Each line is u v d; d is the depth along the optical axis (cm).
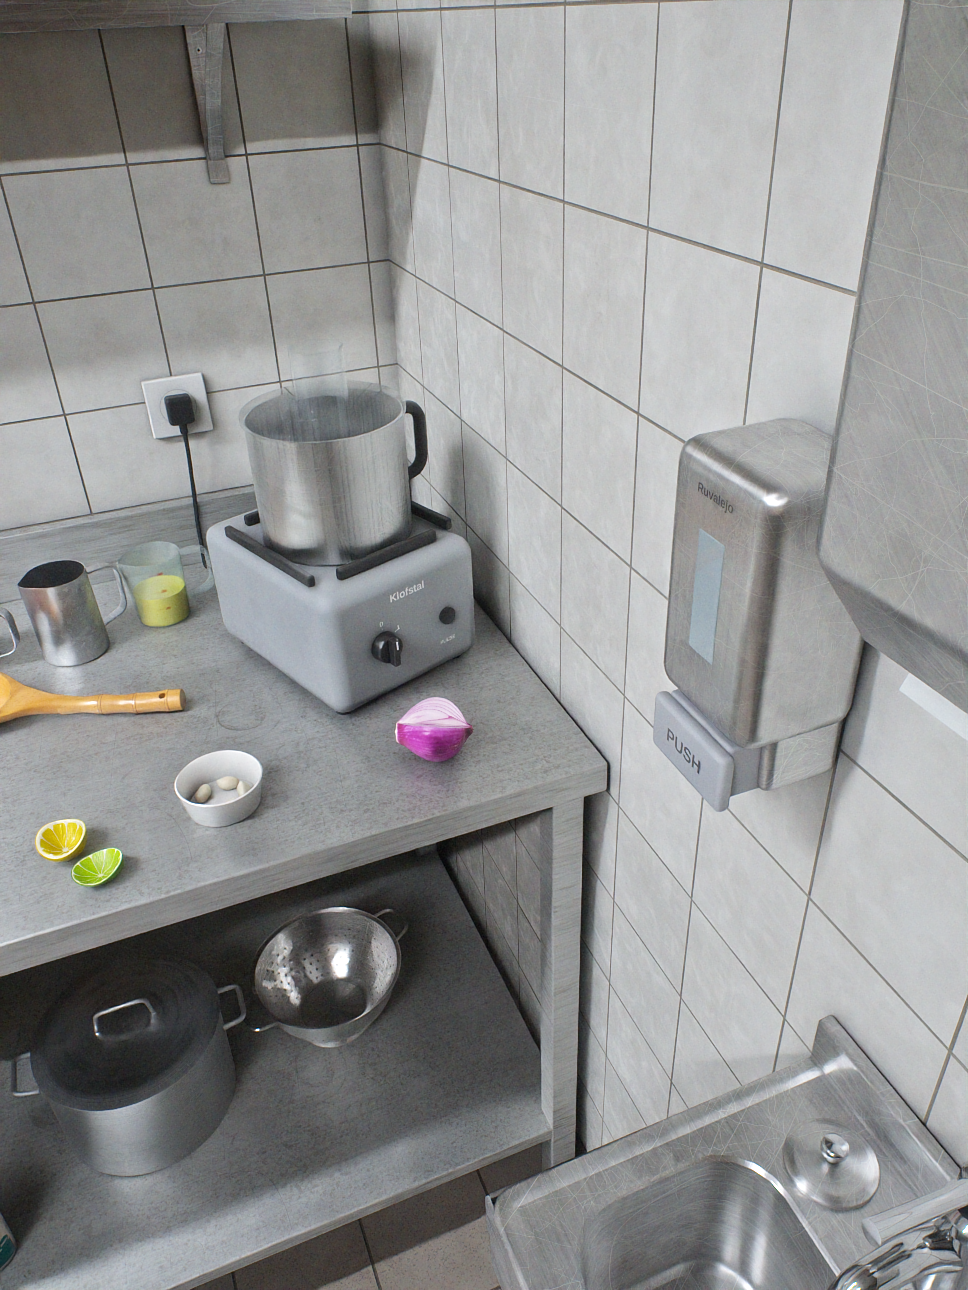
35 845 100.8
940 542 39.1
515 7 89.3
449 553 116.6
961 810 60.2
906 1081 71.9
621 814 109.9
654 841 103.3
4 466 136.5
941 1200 56.4
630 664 98.8
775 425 63.0
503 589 129.2
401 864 193.4
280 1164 143.8
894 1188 71.6
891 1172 72.6
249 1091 153.7
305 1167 143.3
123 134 122.6
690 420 78.2
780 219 63.0
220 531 122.4
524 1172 161.8
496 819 106.2
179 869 97.2
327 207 135.7
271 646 121.4
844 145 56.6
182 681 124.9
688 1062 108.5
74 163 122.2
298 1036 152.3
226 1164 144.1
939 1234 60.2
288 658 118.9
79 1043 141.2
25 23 91.5
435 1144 145.5
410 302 137.6
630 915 114.3
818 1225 69.6
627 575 94.8
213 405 143.1
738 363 70.6
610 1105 137.7
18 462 137.0
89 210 125.3
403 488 114.5
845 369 42.2
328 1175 142.2
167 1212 138.6
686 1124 76.1
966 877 61.2
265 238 134.7
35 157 120.4
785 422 63.4
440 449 140.4
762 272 66.0
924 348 37.6
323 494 108.0
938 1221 60.9
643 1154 74.4
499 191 101.7
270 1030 162.8
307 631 111.9
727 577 60.7
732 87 64.4
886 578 42.4
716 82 65.7
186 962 153.4
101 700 117.7
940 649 40.9
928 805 62.9
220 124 122.6
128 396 138.1
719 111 66.1
